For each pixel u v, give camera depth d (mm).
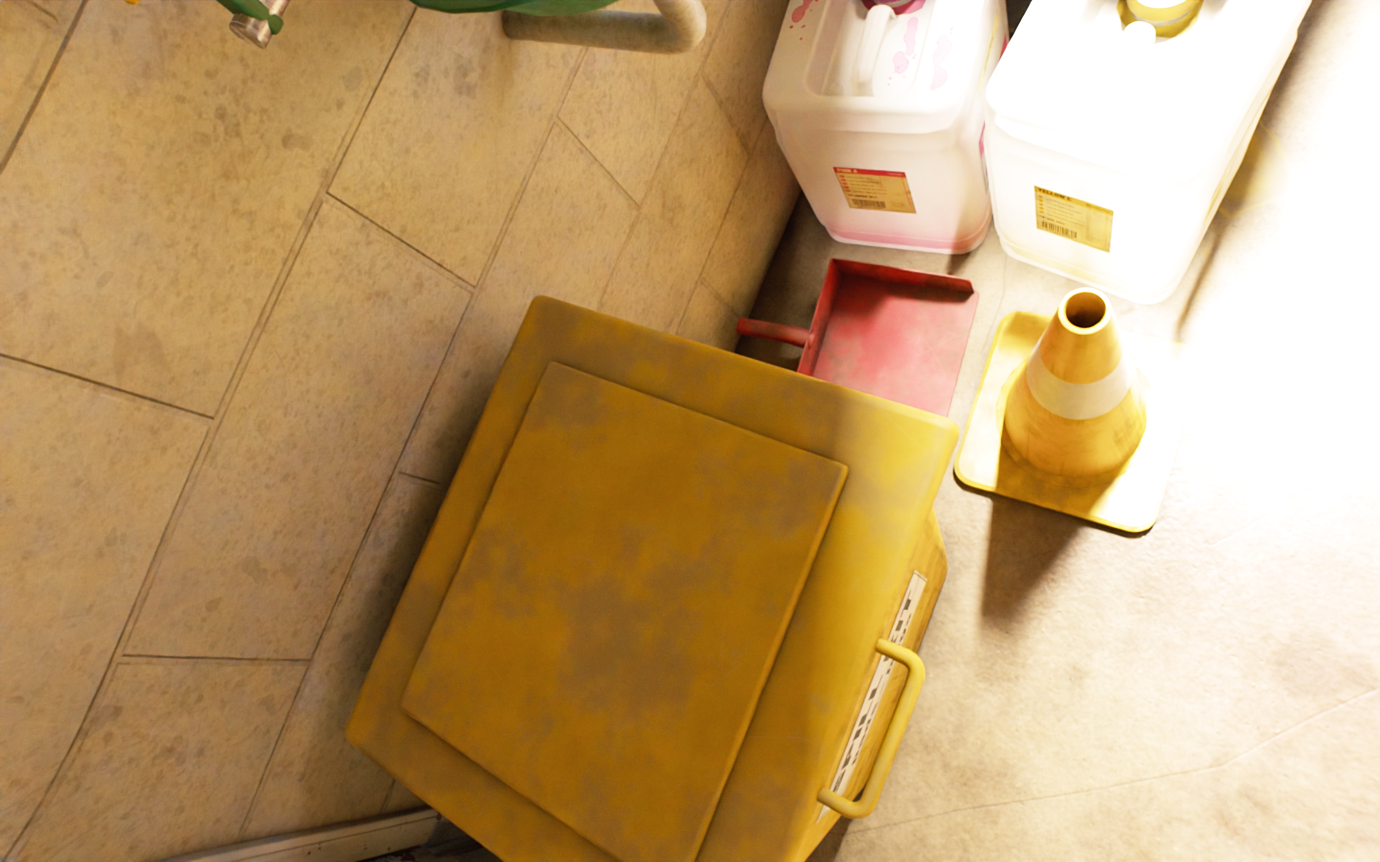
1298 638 965
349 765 894
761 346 1367
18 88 472
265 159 609
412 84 697
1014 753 1065
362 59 650
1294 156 1099
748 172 1236
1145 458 1070
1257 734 959
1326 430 1006
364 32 643
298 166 634
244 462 674
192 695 696
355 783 911
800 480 654
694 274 1194
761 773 619
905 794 1107
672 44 667
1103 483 1102
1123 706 1026
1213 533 1031
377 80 668
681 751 639
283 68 597
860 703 763
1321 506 988
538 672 708
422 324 790
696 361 732
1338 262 1046
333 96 639
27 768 596
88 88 497
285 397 688
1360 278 1032
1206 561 1027
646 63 953
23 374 514
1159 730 1002
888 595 616
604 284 1016
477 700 726
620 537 708
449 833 1079
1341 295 1036
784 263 1388
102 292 540
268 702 771
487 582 754
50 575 565
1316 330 1037
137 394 581
